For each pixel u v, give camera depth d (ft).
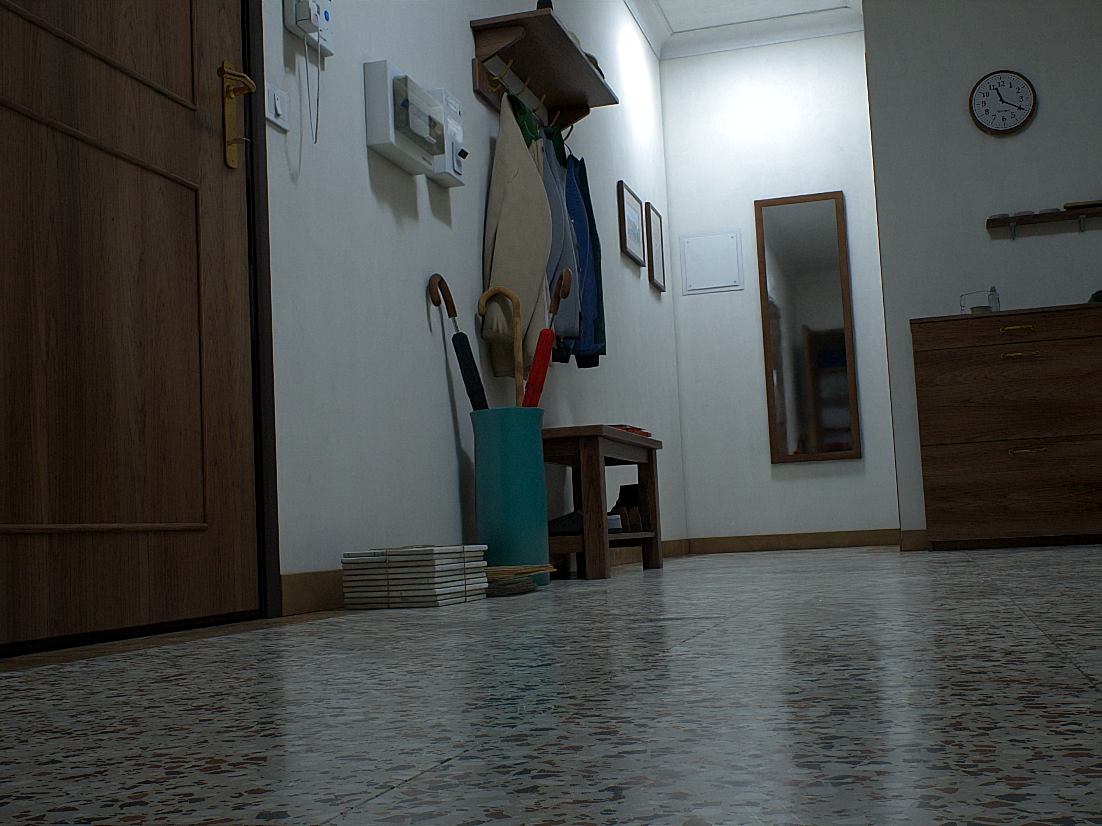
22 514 6.275
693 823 1.964
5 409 6.213
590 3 18.880
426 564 8.937
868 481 22.433
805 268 22.907
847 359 22.591
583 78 15.127
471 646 5.444
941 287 17.826
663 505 21.348
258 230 8.698
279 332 8.933
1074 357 16.405
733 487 23.049
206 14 8.304
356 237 10.292
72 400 6.708
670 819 1.999
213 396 8.046
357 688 4.058
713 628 5.759
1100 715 2.795
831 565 13.344
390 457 10.624
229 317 8.304
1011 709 2.944
